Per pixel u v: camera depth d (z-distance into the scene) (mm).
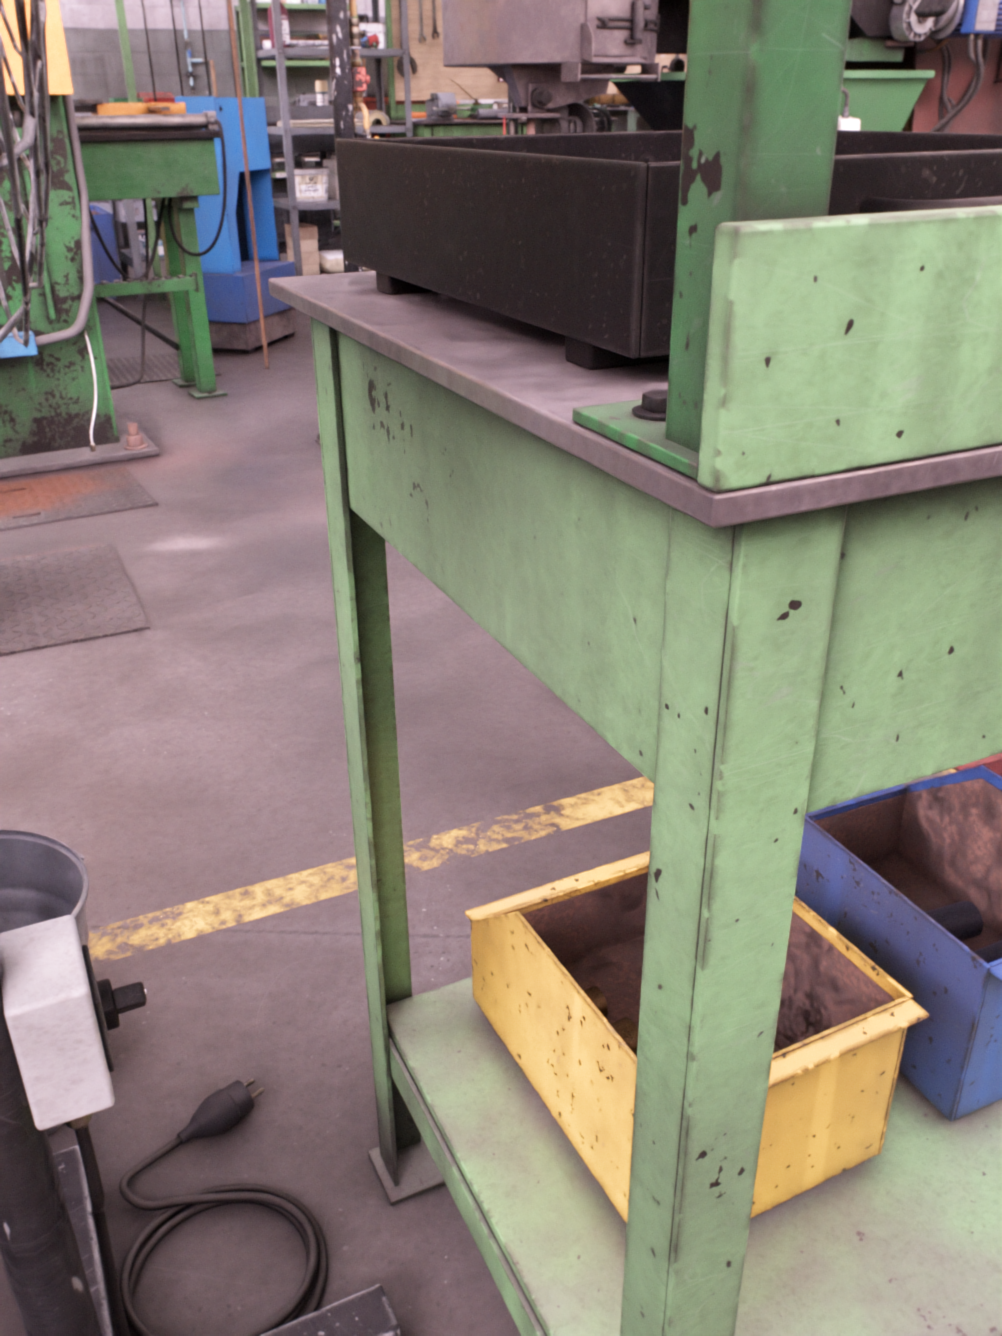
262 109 4880
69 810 1771
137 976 1434
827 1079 834
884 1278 834
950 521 431
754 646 407
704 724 430
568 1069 901
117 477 3314
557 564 528
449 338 595
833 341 353
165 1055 1315
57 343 3383
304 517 3001
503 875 1614
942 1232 867
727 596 399
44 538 2874
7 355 3253
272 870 1629
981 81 4009
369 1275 1067
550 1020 913
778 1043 1013
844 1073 841
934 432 388
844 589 422
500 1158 931
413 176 638
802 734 437
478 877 1610
